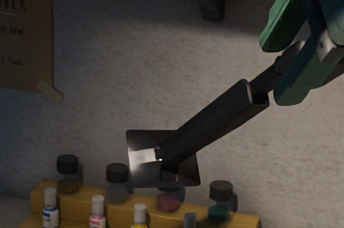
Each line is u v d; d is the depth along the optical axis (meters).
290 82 0.606
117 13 1.147
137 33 1.149
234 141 1.167
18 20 1.192
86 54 1.183
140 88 1.179
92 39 1.172
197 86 1.153
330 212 1.165
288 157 1.153
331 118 1.114
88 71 1.192
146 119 1.194
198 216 1.172
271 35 0.642
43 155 1.267
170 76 1.159
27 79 1.224
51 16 1.175
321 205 1.165
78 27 1.171
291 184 1.166
